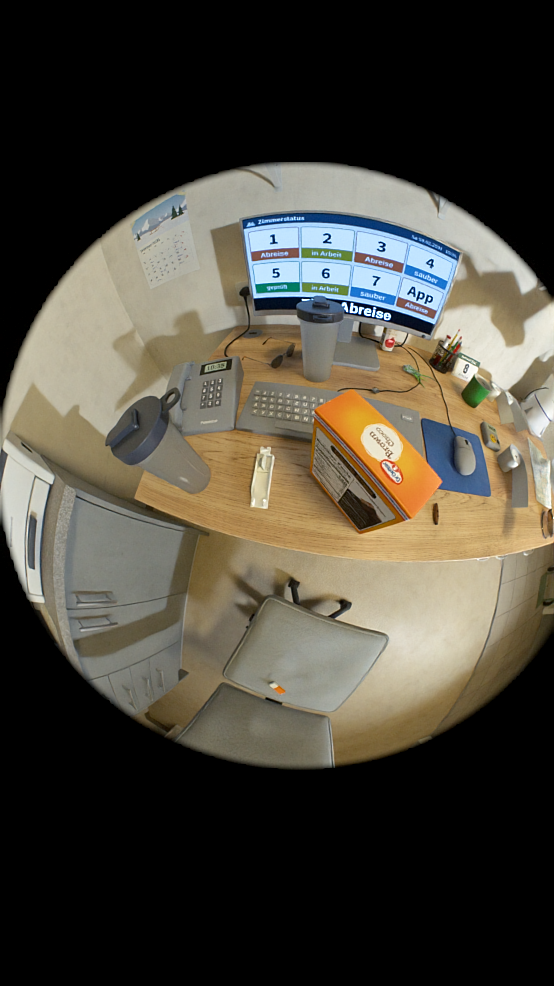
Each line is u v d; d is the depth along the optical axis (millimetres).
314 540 316
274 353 533
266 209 186
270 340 570
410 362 525
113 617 271
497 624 555
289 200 153
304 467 372
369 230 170
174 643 557
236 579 908
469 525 306
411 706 377
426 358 546
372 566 925
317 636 433
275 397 425
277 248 249
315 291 360
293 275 322
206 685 549
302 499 347
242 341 578
